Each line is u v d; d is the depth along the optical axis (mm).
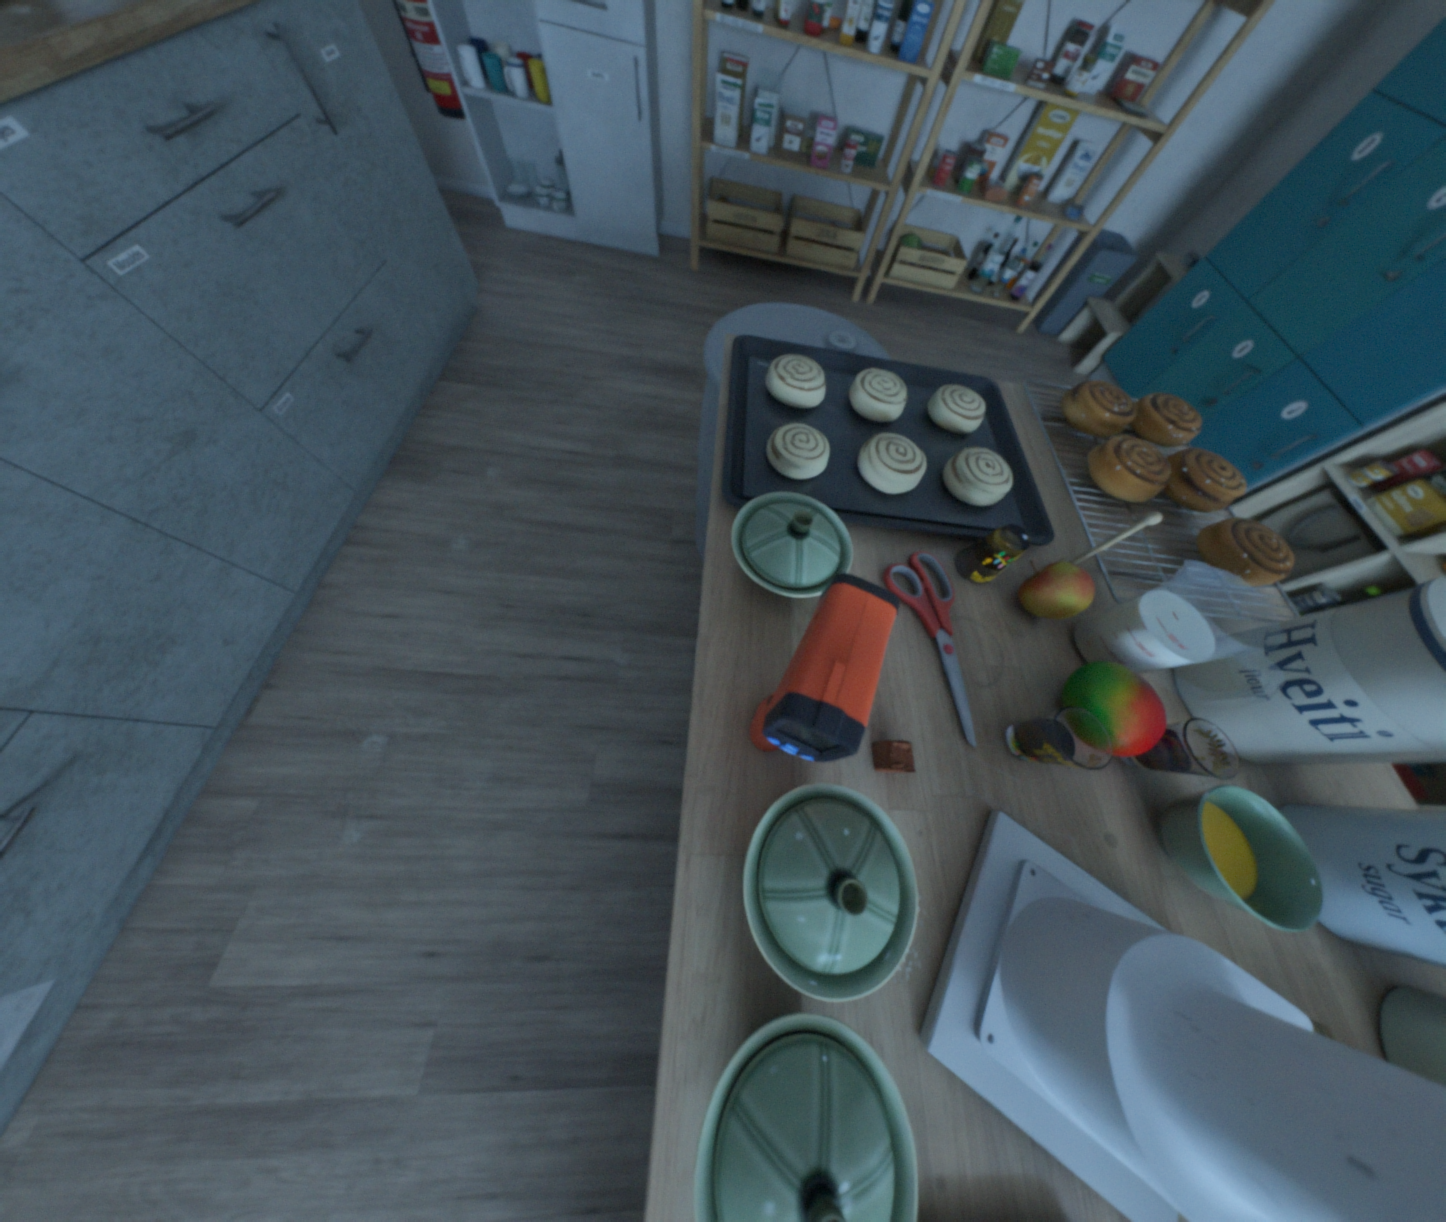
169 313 779
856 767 311
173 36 751
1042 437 533
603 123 1750
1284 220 1540
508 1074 820
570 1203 760
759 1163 166
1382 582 1401
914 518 429
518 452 1509
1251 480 1568
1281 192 1556
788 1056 188
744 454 432
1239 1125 155
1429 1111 128
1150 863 313
